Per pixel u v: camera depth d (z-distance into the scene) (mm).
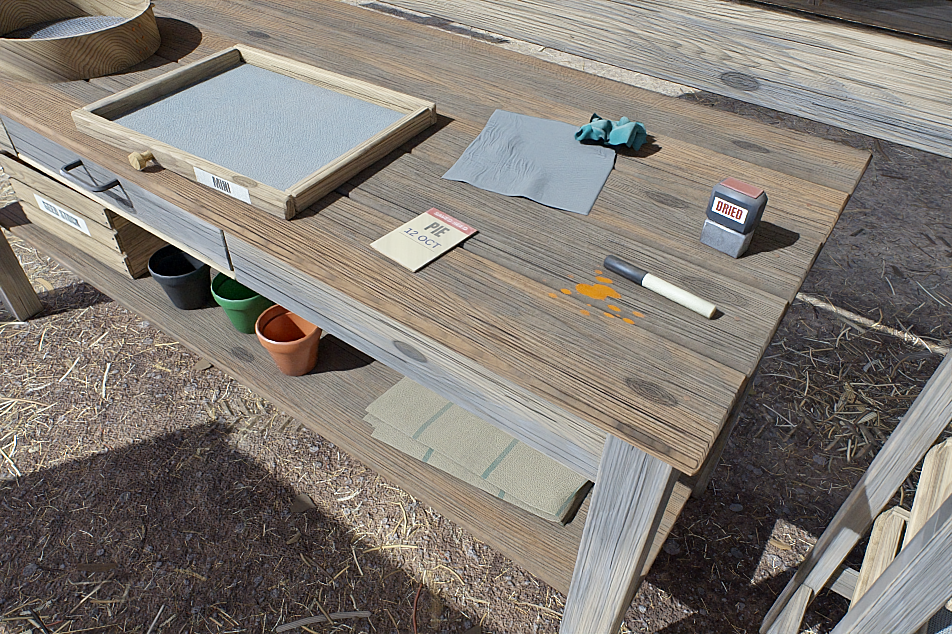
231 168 930
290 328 1410
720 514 1515
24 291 1890
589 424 712
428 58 1248
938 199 2516
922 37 920
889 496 968
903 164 2704
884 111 983
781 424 1709
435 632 1310
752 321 734
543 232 848
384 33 1336
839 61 982
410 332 814
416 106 1041
